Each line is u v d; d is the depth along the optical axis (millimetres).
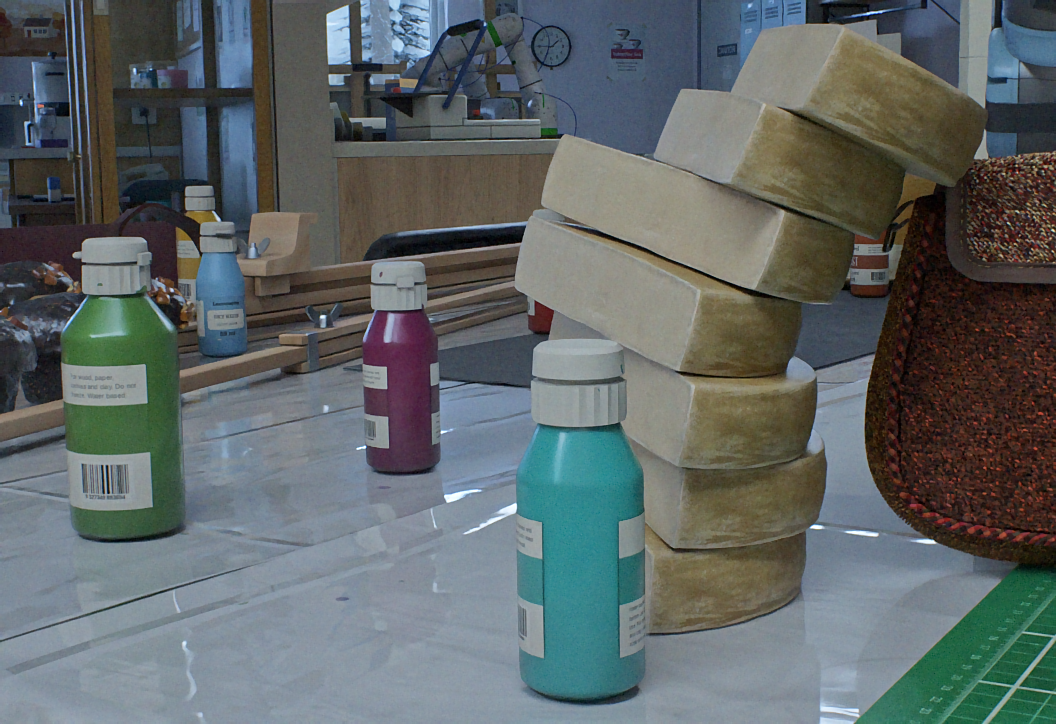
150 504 621
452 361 1110
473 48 3873
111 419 612
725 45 11632
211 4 4518
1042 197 520
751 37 10362
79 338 611
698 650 481
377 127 5007
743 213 494
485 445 812
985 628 488
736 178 472
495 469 752
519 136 3960
